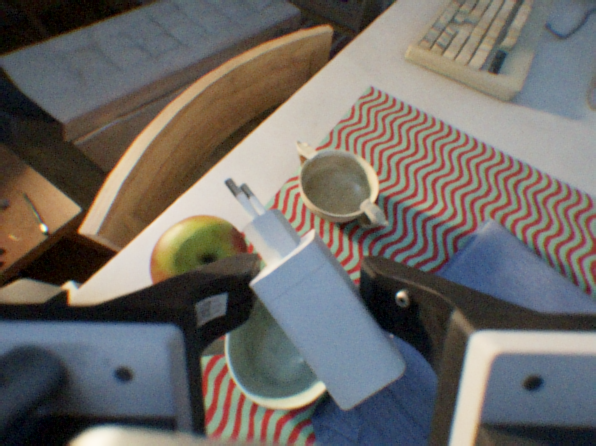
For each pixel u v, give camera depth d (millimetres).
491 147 313
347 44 1669
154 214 320
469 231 260
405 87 355
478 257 234
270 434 179
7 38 1504
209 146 389
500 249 237
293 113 320
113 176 258
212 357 197
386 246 246
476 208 272
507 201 279
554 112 350
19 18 1594
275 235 91
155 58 819
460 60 356
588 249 259
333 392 84
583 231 268
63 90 733
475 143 314
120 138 846
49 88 725
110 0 1743
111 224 249
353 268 234
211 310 81
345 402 84
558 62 404
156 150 294
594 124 344
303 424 182
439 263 242
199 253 170
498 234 240
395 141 308
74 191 1093
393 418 181
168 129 299
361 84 352
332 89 344
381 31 413
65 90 734
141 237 237
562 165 308
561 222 271
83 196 1085
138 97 801
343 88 346
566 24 458
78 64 795
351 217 229
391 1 1773
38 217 585
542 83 377
